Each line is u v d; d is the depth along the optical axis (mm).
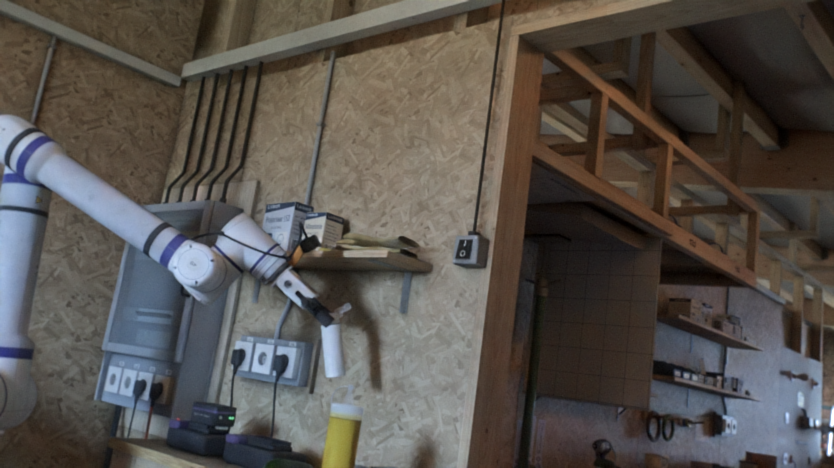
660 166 3083
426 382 1980
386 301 2140
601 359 3084
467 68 2163
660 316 4151
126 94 2956
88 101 2843
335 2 2672
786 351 6098
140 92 2999
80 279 2799
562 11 1996
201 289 1828
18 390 1877
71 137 2791
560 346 3216
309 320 2324
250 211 2623
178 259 1773
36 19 2672
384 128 2322
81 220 2809
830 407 8502
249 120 2761
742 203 3751
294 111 2634
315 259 2149
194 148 2992
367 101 2403
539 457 3405
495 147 2027
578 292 3225
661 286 4409
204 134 2934
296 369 2217
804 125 4461
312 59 2825
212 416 2083
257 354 2323
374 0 2679
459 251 1943
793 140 4597
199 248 1779
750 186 4693
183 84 3143
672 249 3521
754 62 3767
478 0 2146
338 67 2539
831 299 9990
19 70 2663
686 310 4319
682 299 4350
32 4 2703
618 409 3960
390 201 2228
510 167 2015
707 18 1846
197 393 2491
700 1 1777
